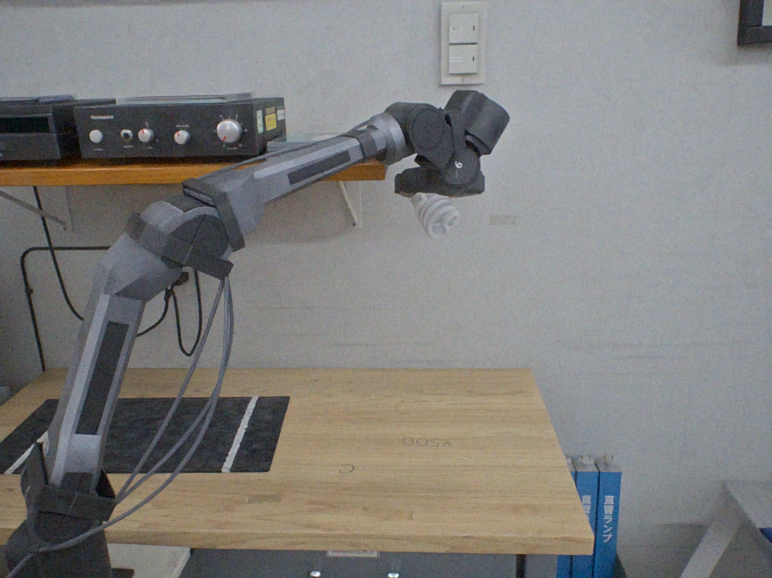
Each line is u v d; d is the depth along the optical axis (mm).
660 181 1070
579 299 1142
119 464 912
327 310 1175
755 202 1073
